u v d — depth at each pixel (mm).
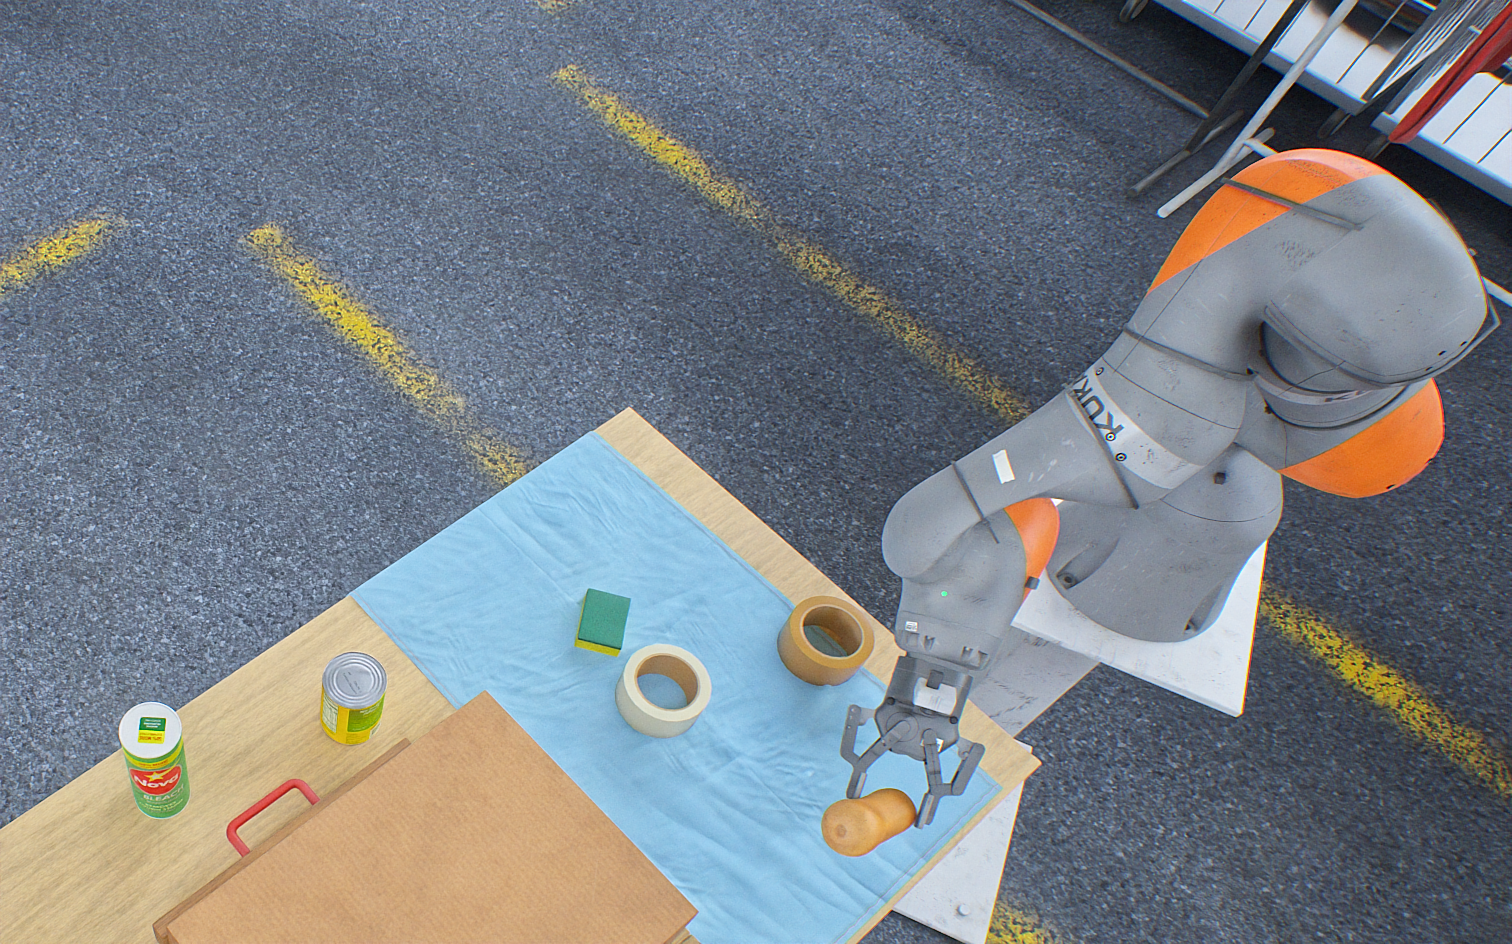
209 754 1573
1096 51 3461
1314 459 1367
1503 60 2983
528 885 1228
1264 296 1100
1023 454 1243
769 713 1636
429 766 1287
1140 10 3712
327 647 1657
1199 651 1684
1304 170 1072
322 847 1238
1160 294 1160
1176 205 3304
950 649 1318
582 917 1214
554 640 1677
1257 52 3166
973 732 1636
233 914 1200
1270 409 1347
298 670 1638
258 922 1197
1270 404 1329
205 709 1604
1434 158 3279
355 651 1656
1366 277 1033
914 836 1558
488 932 1202
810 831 1554
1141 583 1638
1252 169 1106
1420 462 1358
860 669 1675
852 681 1666
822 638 1697
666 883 1235
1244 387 1169
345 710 1509
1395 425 1306
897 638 1365
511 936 1201
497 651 1665
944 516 1286
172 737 1390
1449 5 3097
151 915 1467
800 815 1565
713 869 1525
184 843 1513
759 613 1713
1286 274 1075
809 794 1580
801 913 1502
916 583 1340
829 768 1600
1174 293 1147
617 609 1678
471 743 1302
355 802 1263
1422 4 3139
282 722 1600
